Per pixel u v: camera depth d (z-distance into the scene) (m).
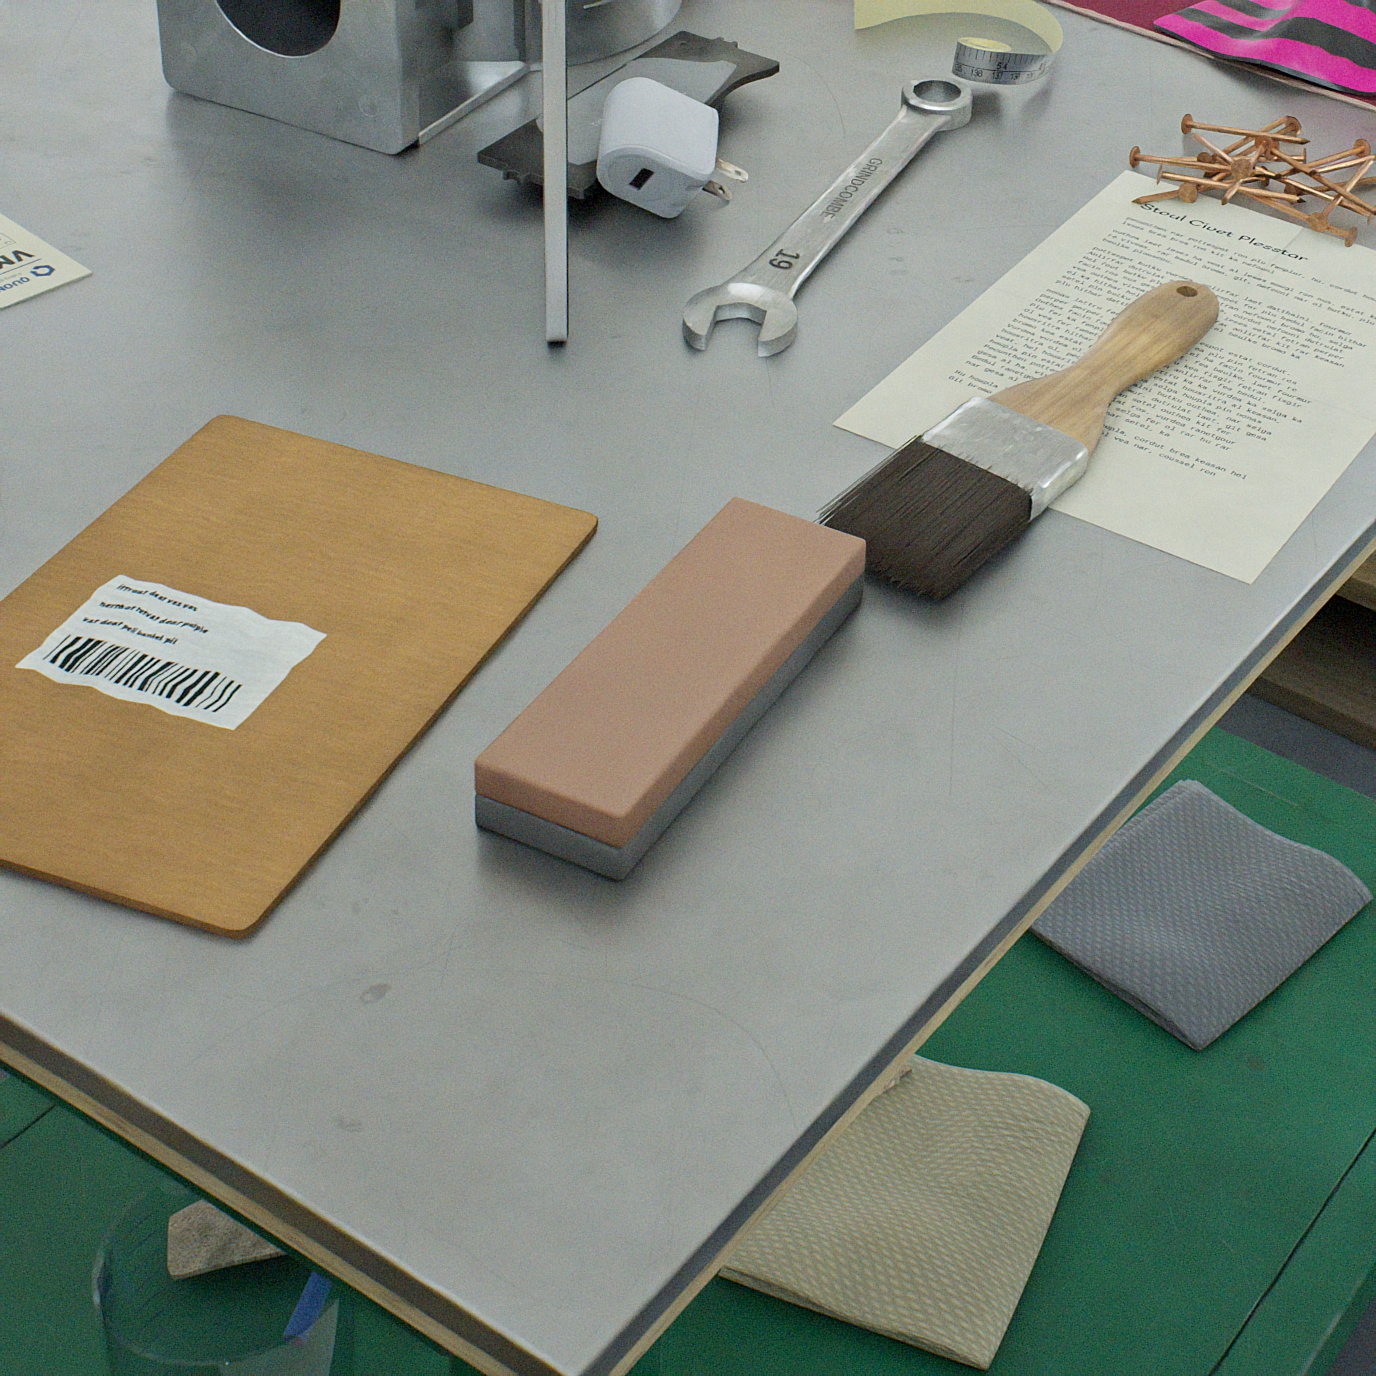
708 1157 0.713
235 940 0.766
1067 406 0.998
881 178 1.151
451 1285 0.675
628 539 0.935
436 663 0.867
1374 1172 1.514
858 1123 1.507
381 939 0.769
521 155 1.129
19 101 1.169
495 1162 0.707
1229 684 0.901
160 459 0.956
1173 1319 1.421
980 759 0.851
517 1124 0.718
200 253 1.074
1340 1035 1.596
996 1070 1.553
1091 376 1.018
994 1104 1.513
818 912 0.790
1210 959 1.619
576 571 0.918
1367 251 1.144
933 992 0.768
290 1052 0.733
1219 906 1.661
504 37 1.218
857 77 1.248
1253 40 1.291
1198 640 0.910
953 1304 1.404
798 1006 0.759
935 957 0.778
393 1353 1.373
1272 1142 1.524
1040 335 1.067
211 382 0.998
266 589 0.893
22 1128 1.477
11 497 0.932
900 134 1.185
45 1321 1.378
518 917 0.780
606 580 0.915
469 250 1.091
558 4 0.962
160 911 0.771
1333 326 1.090
